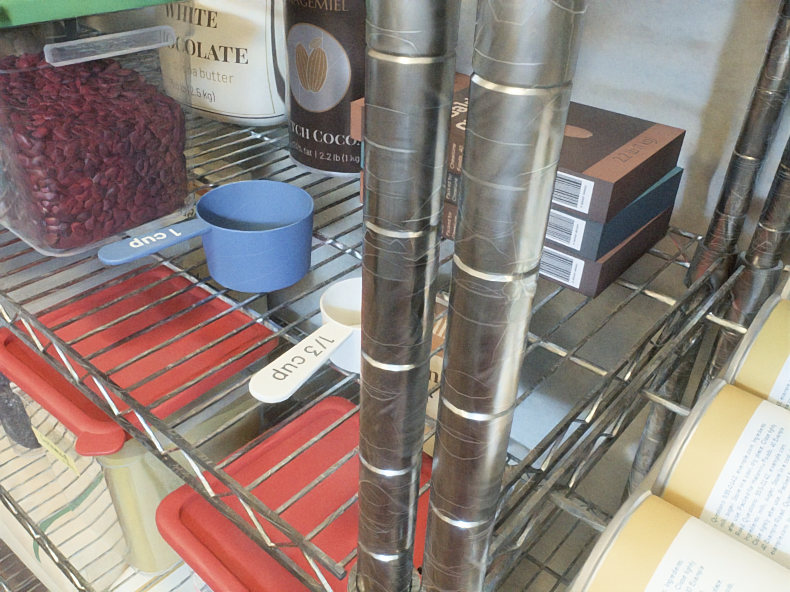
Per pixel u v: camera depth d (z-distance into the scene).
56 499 0.976
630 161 0.502
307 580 0.352
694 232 0.687
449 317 0.208
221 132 1.137
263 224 0.569
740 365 0.322
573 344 0.840
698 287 0.549
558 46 0.157
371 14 0.180
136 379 0.647
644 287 0.546
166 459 0.416
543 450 0.397
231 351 0.686
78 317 0.483
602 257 0.515
